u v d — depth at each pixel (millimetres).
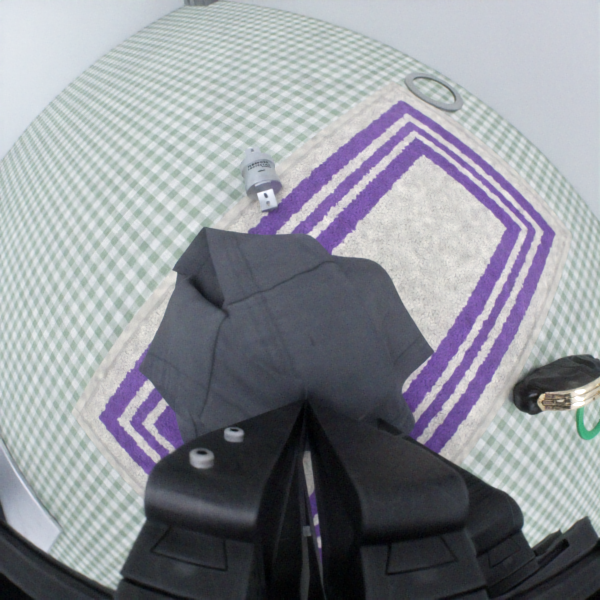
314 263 150
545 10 90
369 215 226
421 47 248
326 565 53
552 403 146
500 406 199
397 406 143
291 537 75
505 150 247
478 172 235
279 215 227
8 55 141
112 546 180
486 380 203
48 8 131
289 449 70
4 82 172
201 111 255
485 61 204
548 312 216
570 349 209
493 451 196
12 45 133
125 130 255
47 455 196
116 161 247
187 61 276
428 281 217
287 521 81
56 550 171
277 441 61
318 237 223
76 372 211
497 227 225
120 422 200
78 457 197
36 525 168
